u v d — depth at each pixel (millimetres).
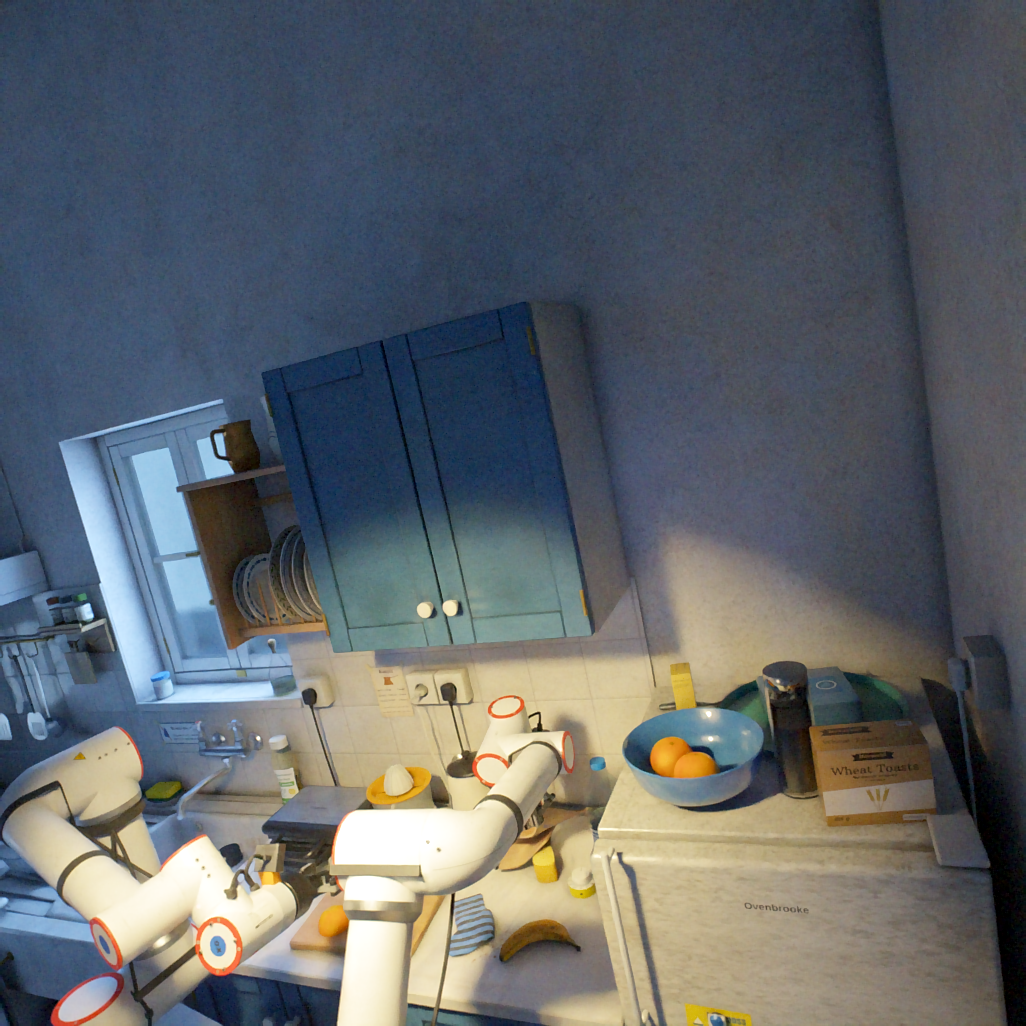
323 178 1717
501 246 1600
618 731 1760
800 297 1410
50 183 2024
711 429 1528
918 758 1015
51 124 1975
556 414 1336
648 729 1316
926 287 1199
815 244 1380
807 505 1494
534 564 1390
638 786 1278
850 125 1315
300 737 2146
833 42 1295
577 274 1555
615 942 1145
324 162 1706
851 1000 1021
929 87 965
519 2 1469
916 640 1477
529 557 1390
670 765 1215
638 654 1695
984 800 1343
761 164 1381
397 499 1459
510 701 1524
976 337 914
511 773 1211
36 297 2142
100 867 1061
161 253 1938
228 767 2190
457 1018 1350
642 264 1502
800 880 1007
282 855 1159
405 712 1979
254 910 1067
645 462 1595
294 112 1705
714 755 1286
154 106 1841
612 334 1557
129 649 2382
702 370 1508
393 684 1972
